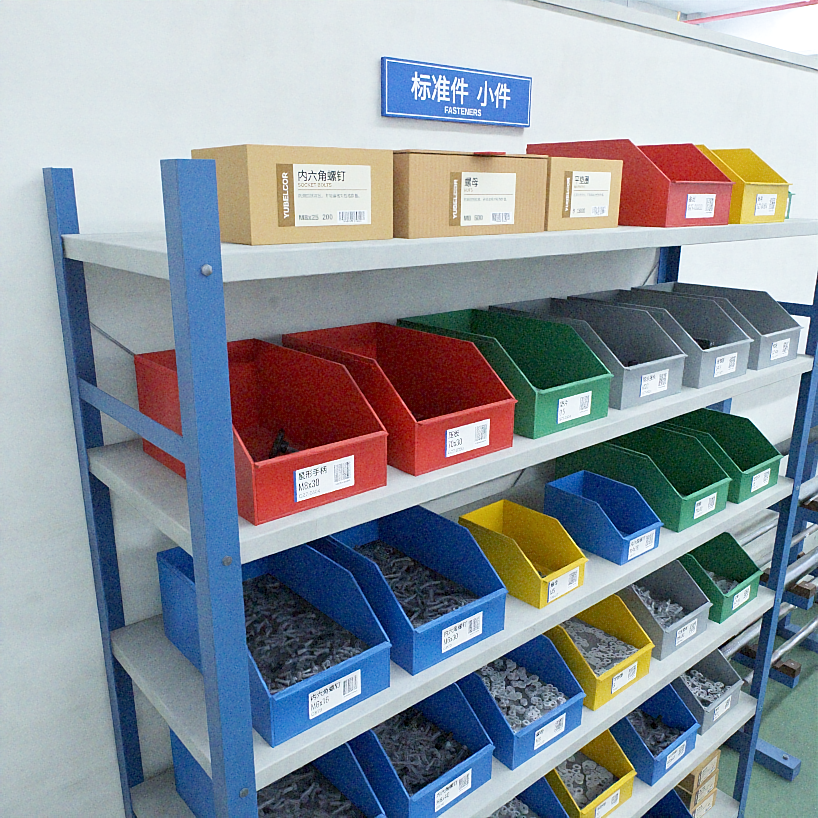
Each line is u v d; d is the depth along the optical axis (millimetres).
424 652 1135
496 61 1528
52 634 1194
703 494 1639
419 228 984
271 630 1156
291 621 1172
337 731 1020
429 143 1464
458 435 1080
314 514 922
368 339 1364
